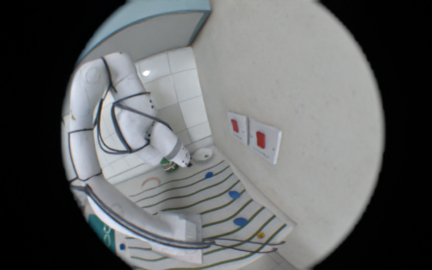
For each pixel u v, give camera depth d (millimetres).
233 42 165
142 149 168
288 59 96
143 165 447
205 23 196
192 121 534
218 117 419
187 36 262
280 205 224
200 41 282
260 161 262
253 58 149
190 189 362
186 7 96
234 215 248
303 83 95
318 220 88
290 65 99
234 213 254
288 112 139
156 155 207
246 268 259
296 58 84
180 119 497
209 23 183
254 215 233
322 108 83
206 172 437
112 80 82
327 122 81
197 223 220
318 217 91
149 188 362
